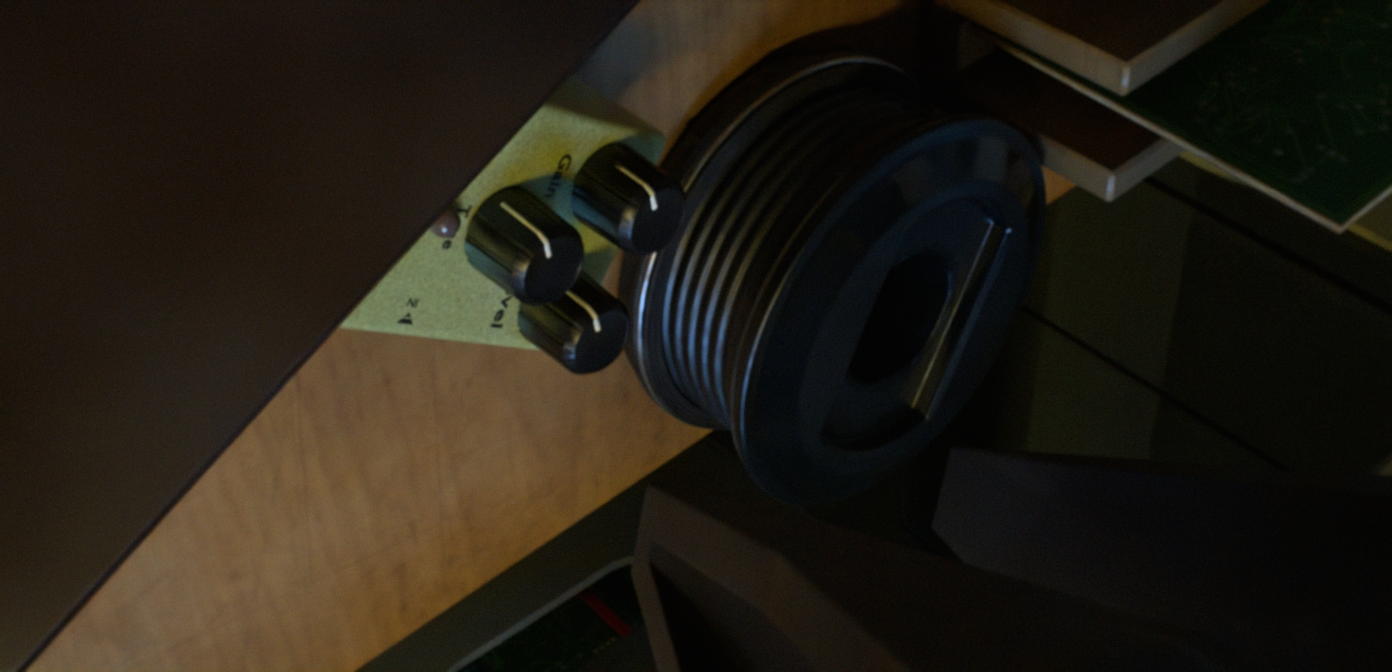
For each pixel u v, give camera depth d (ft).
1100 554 0.562
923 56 1.246
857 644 0.343
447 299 0.866
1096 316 2.282
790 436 1.088
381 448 1.061
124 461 0.643
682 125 1.106
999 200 1.114
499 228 0.836
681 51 1.070
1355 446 2.025
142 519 0.643
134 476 0.643
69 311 0.642
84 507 0.640
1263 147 1.099
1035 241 1.204
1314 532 0.502
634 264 1.110
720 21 1.081
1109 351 2.296
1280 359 2.054
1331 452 2.061
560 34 0.677
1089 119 1.201
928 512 2.860
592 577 1.884
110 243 0.646
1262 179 1.075
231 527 1.006
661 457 1.274
